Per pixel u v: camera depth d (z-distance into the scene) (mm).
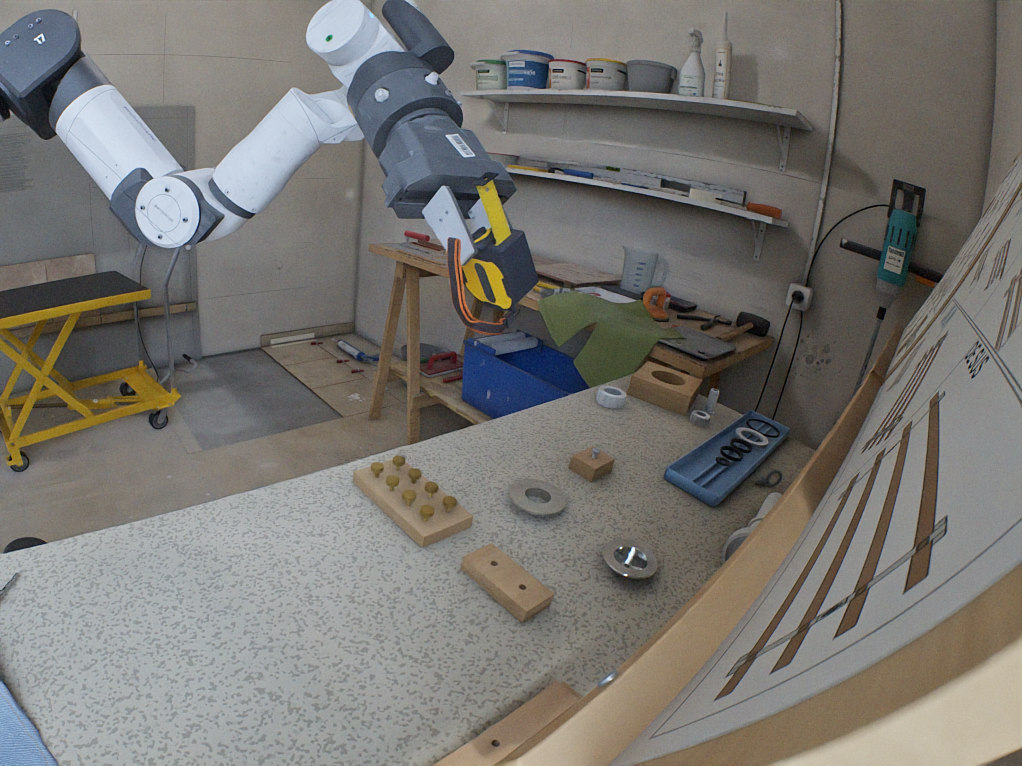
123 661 386
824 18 929
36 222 2224
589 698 98
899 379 223
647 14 1419
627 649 418
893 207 902
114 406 2238
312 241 3106
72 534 1581
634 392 926
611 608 465
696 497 635
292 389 2708
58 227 2293
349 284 3368
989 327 93
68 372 2599
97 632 409
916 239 911
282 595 475
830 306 1186
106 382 2640
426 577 507
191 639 417
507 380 1826
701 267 1536
